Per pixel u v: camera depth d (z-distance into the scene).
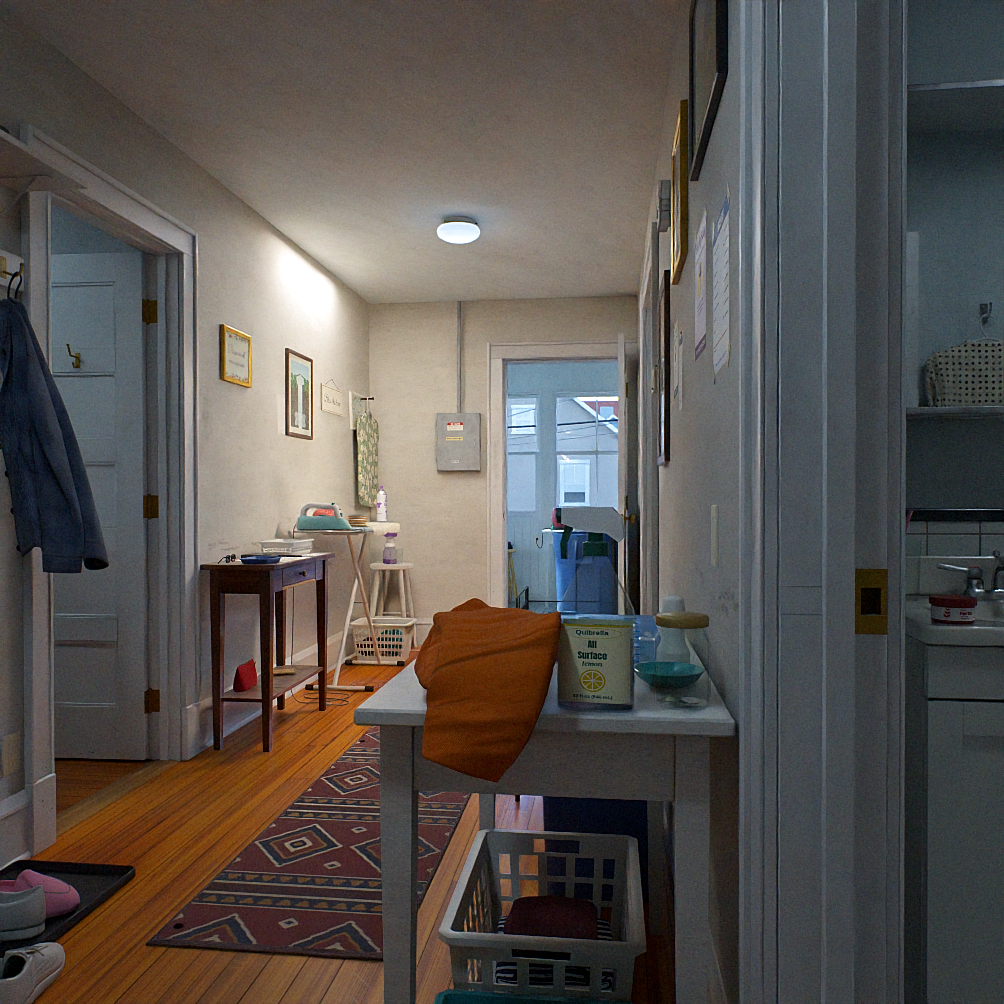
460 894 1.727
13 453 2.318
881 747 0.991
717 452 1.574
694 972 1.161
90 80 2.836
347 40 2.616
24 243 2.493
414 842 1.226
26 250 2.493
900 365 0.990
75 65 2.756
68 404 3.431
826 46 0.980
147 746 3.431
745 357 1.096
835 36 0.978
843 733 0.985
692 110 1.903
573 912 1.876
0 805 2.404
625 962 1.544
